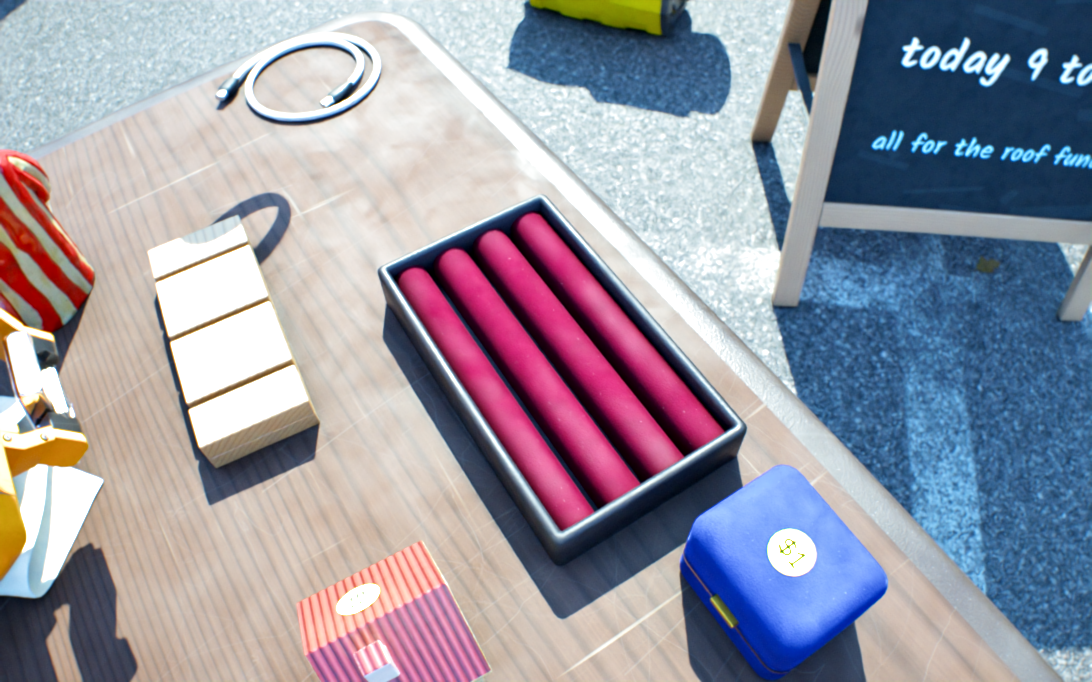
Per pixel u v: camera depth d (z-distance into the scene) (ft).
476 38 6.120
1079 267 4.239
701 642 1.128
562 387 1.303
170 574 1.186
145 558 1.200
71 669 1.089
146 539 1.220
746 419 1.349
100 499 1.260
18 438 0.912
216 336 1.365
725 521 1.050
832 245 4.806
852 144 3.824
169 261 1.471
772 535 1.036
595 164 5.236
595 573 1.194
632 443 1.245
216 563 1.199
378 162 1.737
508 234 1.547
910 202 4.014
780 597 0.985
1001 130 3.693
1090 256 4.129
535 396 1.296
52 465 1.003
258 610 1.155
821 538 1.031
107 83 5.943
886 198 4.011
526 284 1.423
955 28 3.382
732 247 4.798
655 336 1.344
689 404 1.275
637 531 1.233
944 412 4.099
